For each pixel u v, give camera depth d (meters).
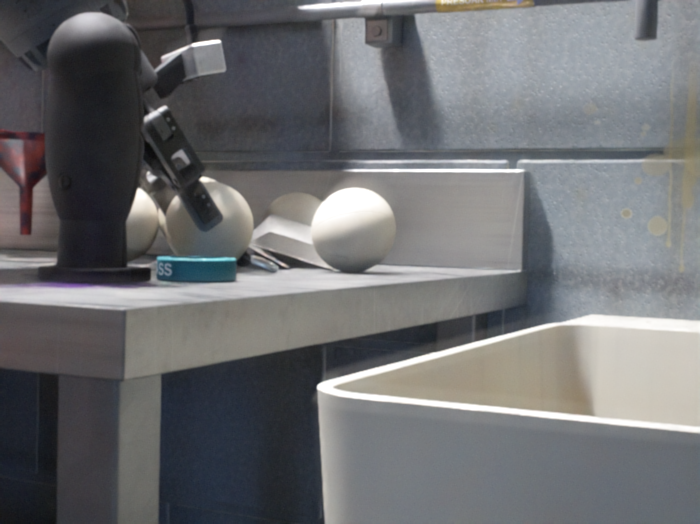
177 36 1.292
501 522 0.501
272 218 1.096
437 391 0.698
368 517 0.530
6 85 1.407
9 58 1.404
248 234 0.926
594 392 0.960
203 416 1.286
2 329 0.551
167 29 1.247
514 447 0.496
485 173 1.105
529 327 1.114
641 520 0.473
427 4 1.103
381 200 0.947
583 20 1.084
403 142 1.169
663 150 1.057
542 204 1.105
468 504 0.507
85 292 0.619
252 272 0.916
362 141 1.190
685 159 1.043
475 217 1.111
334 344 1.214
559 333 0.957
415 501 0.519
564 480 0.487
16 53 0.858
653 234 1.059
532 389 0.886
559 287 1.099
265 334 0.638
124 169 0.704
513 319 1.121
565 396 0.959
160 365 0.546
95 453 0.571
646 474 0.471
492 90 1.126
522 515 0.496
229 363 1.269
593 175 1.083
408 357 1.172
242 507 1.270
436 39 1.151
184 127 1.290
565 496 0.487
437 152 1.158
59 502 0.582
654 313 1.059
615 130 1.072
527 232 1.102
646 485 0.471
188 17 0.904
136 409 0.579
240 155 1.262
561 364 0.957
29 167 1.137
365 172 1.163
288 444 1.237
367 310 0.764
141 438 0.584
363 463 0.529
